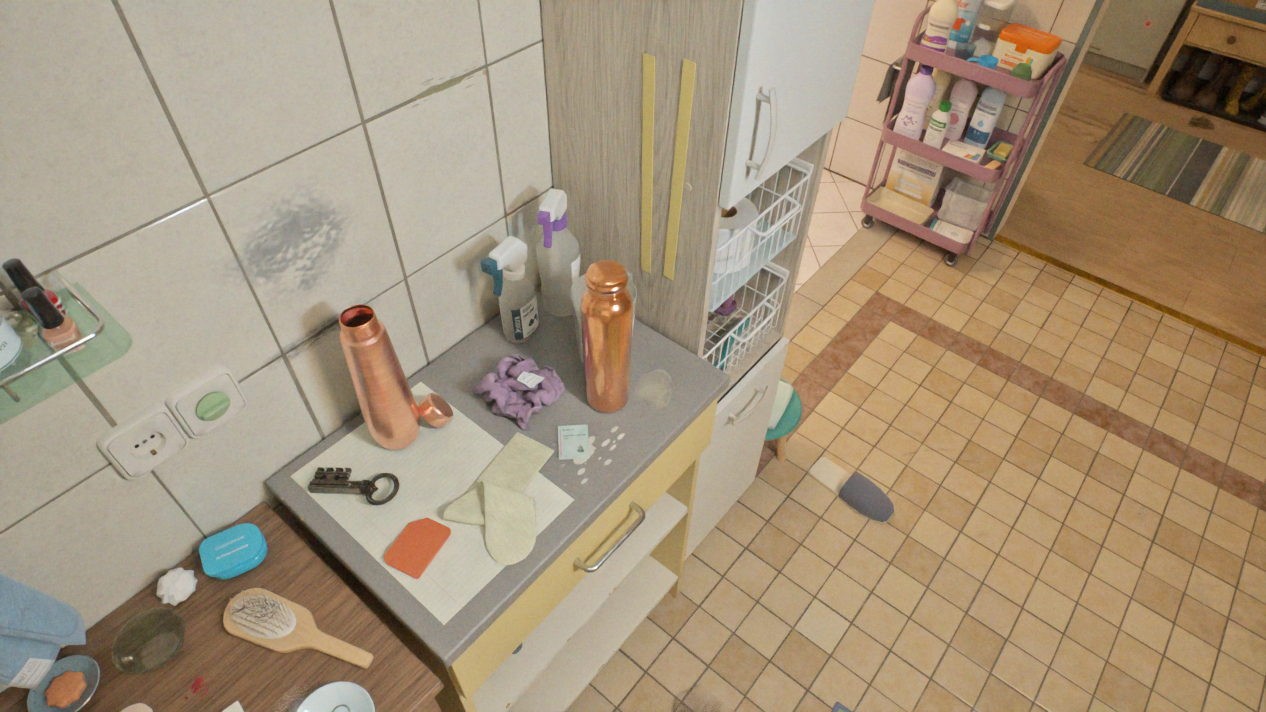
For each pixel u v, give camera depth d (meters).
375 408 0.999
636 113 1.021
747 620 1.786
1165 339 2.475
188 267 0.813
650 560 1.762
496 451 1.090
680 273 1.154
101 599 0.936
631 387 1.180
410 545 0.977
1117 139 3.350
